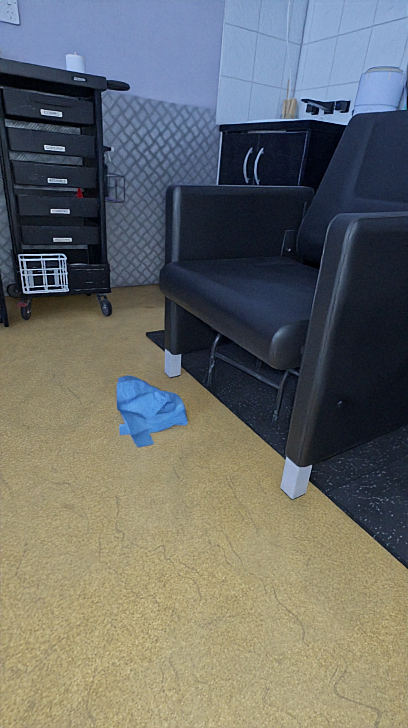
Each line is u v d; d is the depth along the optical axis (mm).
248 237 1237
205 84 2016
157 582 688
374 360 795
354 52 1935
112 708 530
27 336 1548
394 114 1115
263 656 598
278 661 594
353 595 695
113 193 2002
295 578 714
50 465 923
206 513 830
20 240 1571
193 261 1131
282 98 2256
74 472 908
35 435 1015
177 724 521
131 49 1791
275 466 977
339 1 1959
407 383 904
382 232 644
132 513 815
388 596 698
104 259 1743
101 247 1723
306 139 1682
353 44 1933
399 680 586
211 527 799
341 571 734
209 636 617
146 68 1852
